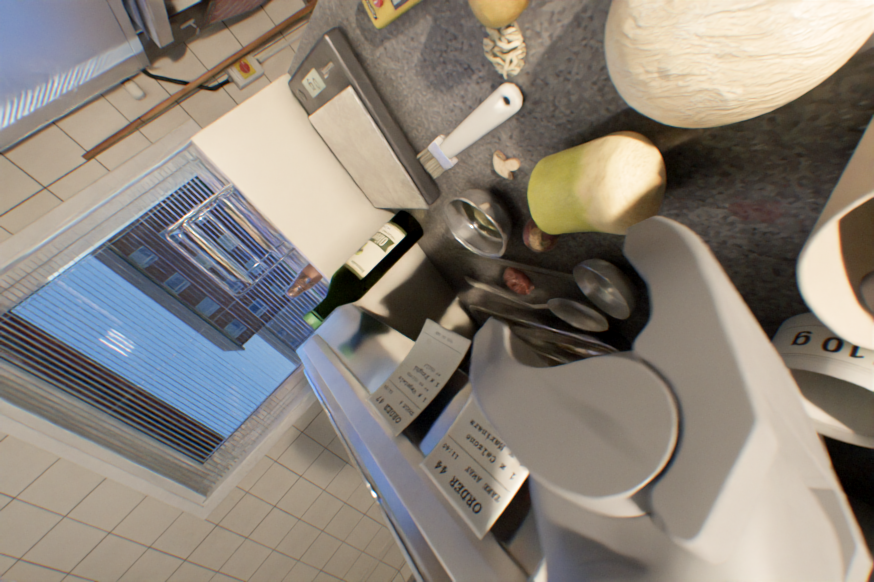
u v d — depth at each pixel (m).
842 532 0.095
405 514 0.276
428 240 0.677
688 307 0.097
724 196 0.240
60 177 1.331
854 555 0.091
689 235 0.120
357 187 0.646
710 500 0.067
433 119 0.394
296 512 2.029
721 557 0.068
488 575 0.201
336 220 0.634
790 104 0.183
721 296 0.093
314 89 0.475
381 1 0.294
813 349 0.234
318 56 0.408
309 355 0.572
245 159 0.544
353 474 2.198
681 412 0.081
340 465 2.140
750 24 0.137
